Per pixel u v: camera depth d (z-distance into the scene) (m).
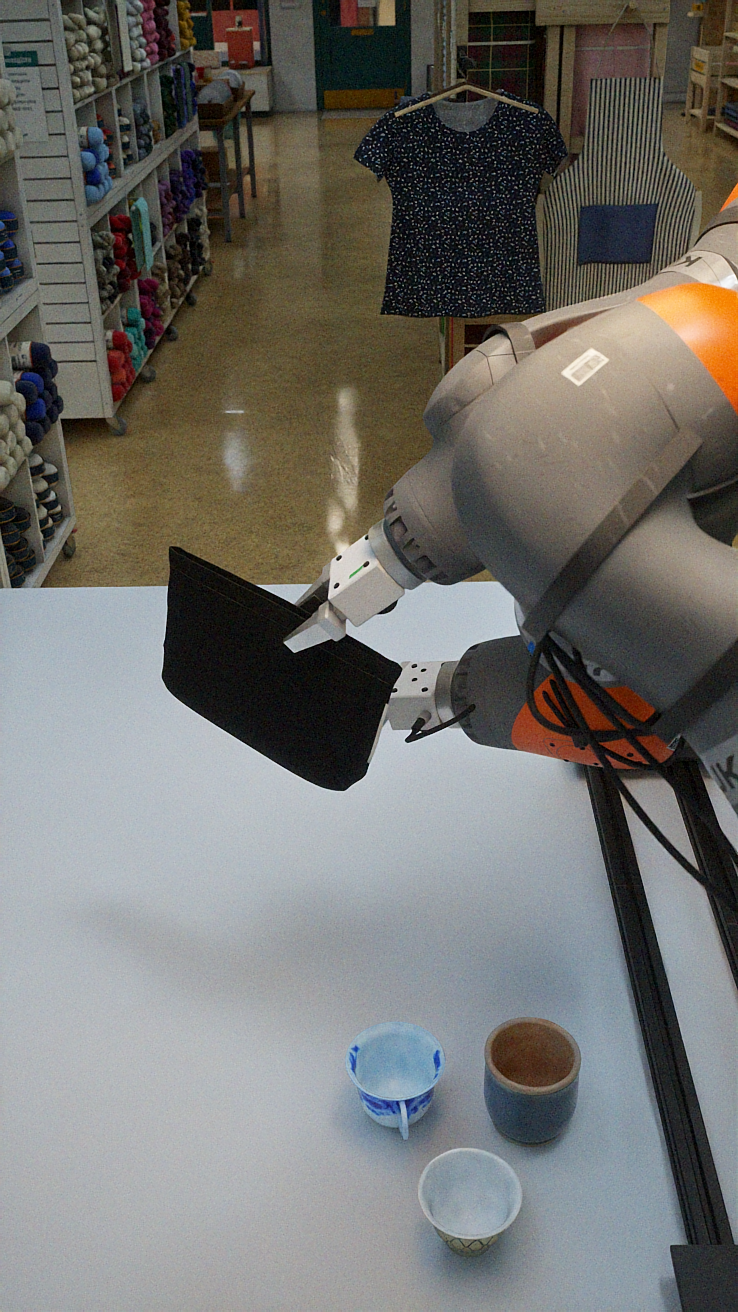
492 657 1.096
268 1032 1.204
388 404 5.322
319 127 13.370
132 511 4.391
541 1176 1.055
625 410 0.660
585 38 3.592
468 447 0.692
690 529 0.666
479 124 3.487
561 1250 0.995
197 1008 1.234
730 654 0.639
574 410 0.664
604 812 1.442
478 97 3.722
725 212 1.021
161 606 1.986
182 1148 1.090
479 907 1.351
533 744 1.080
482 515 0.687
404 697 1.146
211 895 1.380
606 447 0.659
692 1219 0.982
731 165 10.515
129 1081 1.156
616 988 1.242
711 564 0.653
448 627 1.900
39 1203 1.045
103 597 2.019
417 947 1.300
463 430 0.710
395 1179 1.057
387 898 1.368
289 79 14.515
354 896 1.372
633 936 1.262
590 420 0.661
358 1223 1.021
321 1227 1.019
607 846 1.389
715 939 1.298
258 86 14.070
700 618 0.645
